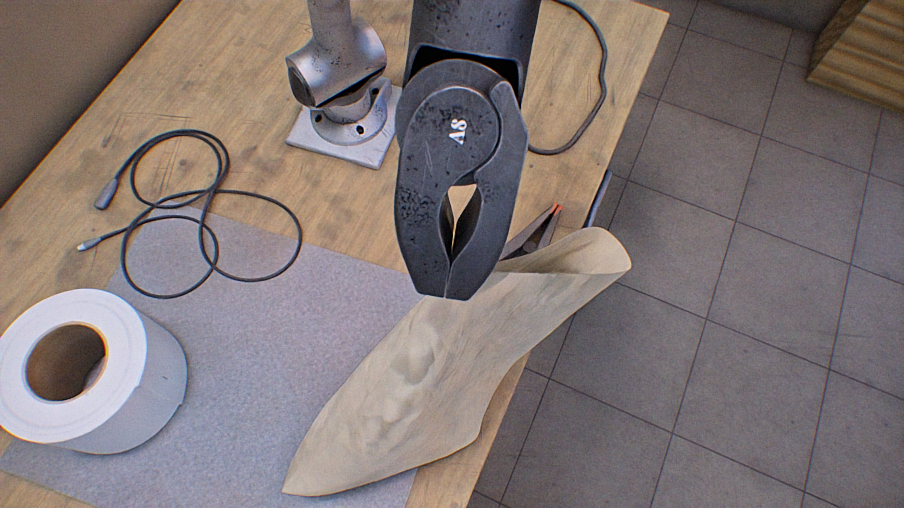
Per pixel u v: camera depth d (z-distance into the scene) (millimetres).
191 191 793
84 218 781
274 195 798
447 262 331
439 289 343
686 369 1580
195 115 849
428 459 617
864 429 1522
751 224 1756
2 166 777
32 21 739
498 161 303
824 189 1807
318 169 815
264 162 818
